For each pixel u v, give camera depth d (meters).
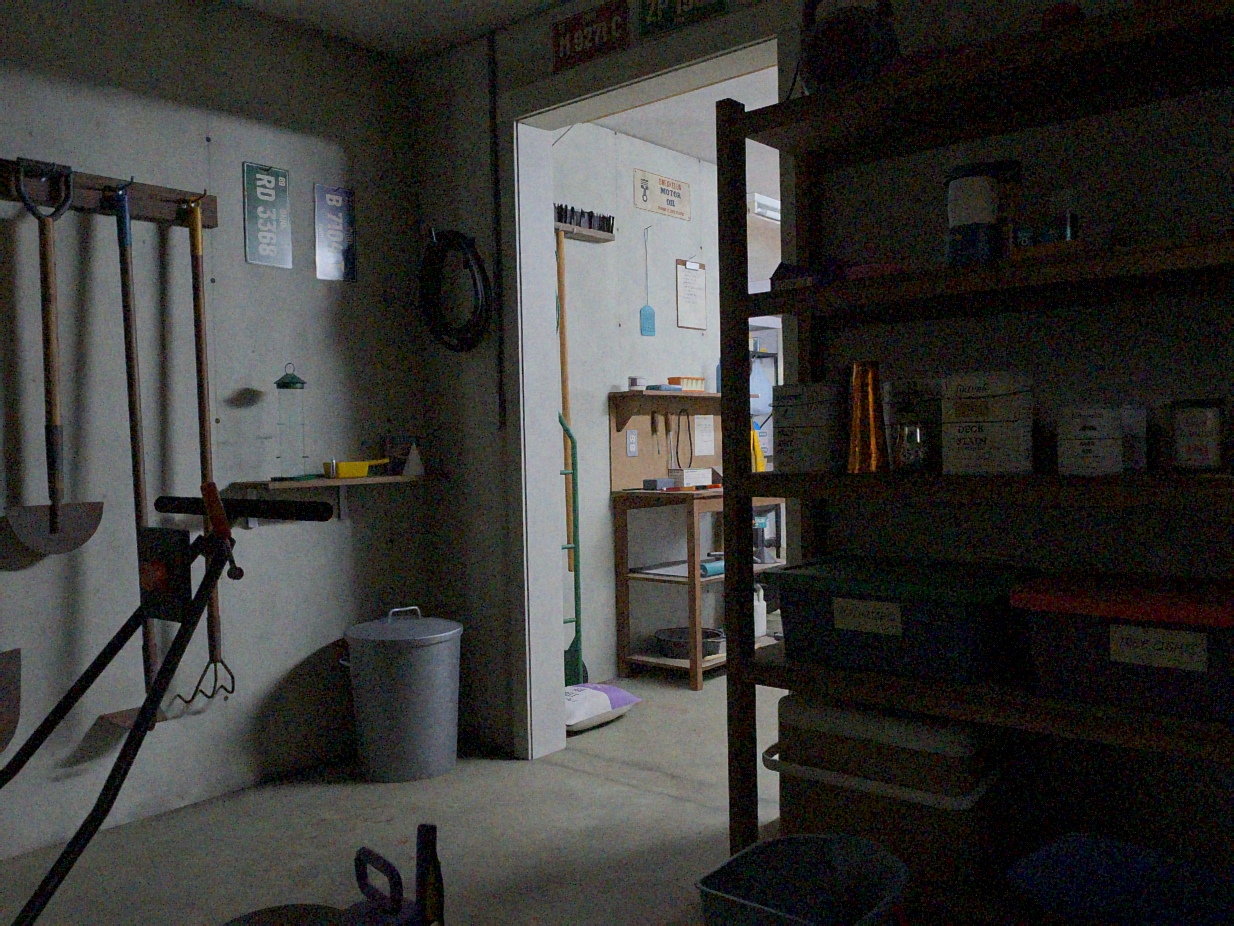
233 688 2.900
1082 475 1.784
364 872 1.426
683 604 4.680
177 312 2.862
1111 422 1.773
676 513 4.639
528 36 3.136
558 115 3.125
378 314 3.385
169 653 1.237
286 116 3.124
